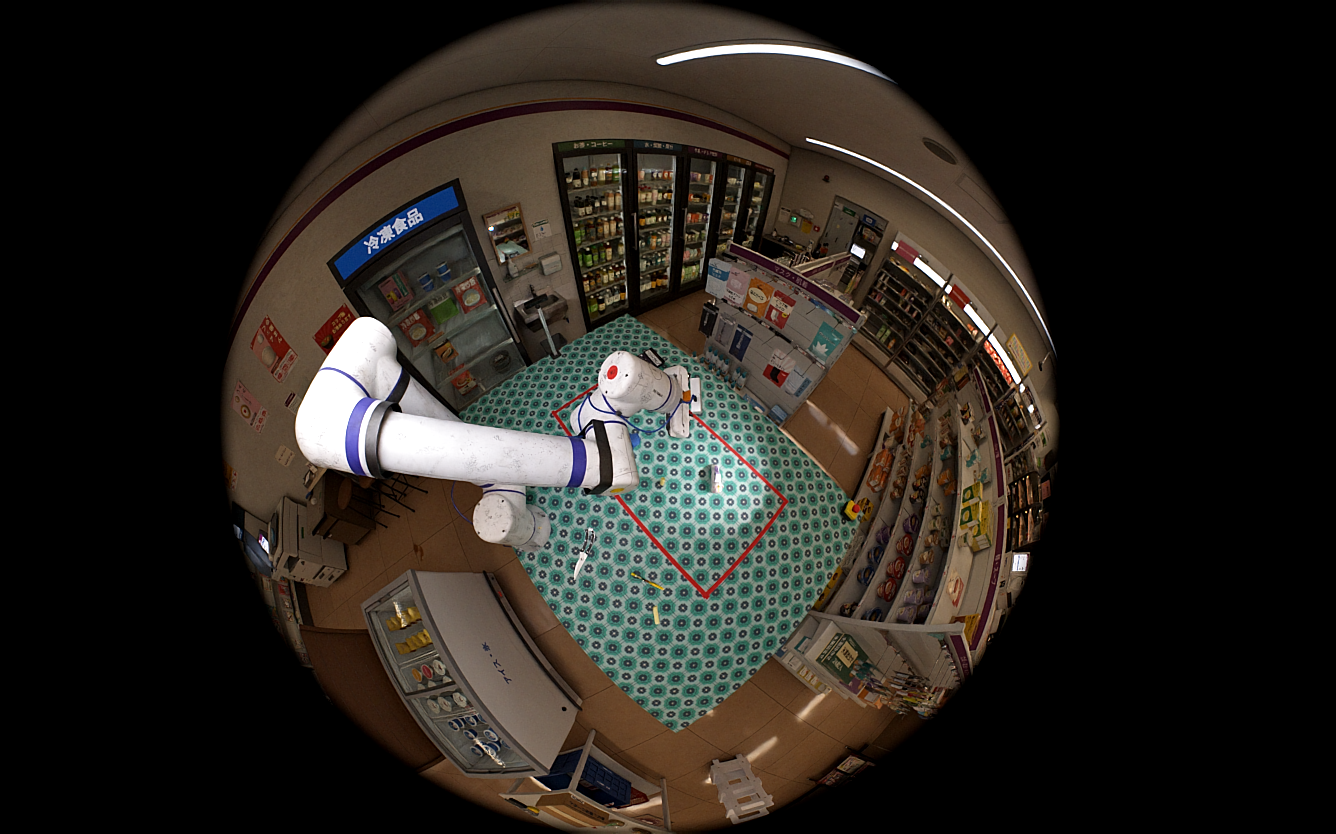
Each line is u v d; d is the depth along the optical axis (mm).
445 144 505
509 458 334
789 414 1510
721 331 1371
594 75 487
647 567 772
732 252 1149
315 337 589
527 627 1181
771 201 2627
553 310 1811
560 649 1110
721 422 1097
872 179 1211
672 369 629
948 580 273
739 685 480
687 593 713
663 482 909
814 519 822
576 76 465
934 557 503
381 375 270
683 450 1025
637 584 738
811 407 2151
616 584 738
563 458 389
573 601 697
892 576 667
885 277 1970
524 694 603
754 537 810
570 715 648
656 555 796
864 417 2069
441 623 600
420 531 1480
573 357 1348
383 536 1376
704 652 580
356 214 401
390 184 453
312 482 698
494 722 322
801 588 672
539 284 1826
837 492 874
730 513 870
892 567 687
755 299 1039
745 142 1543
